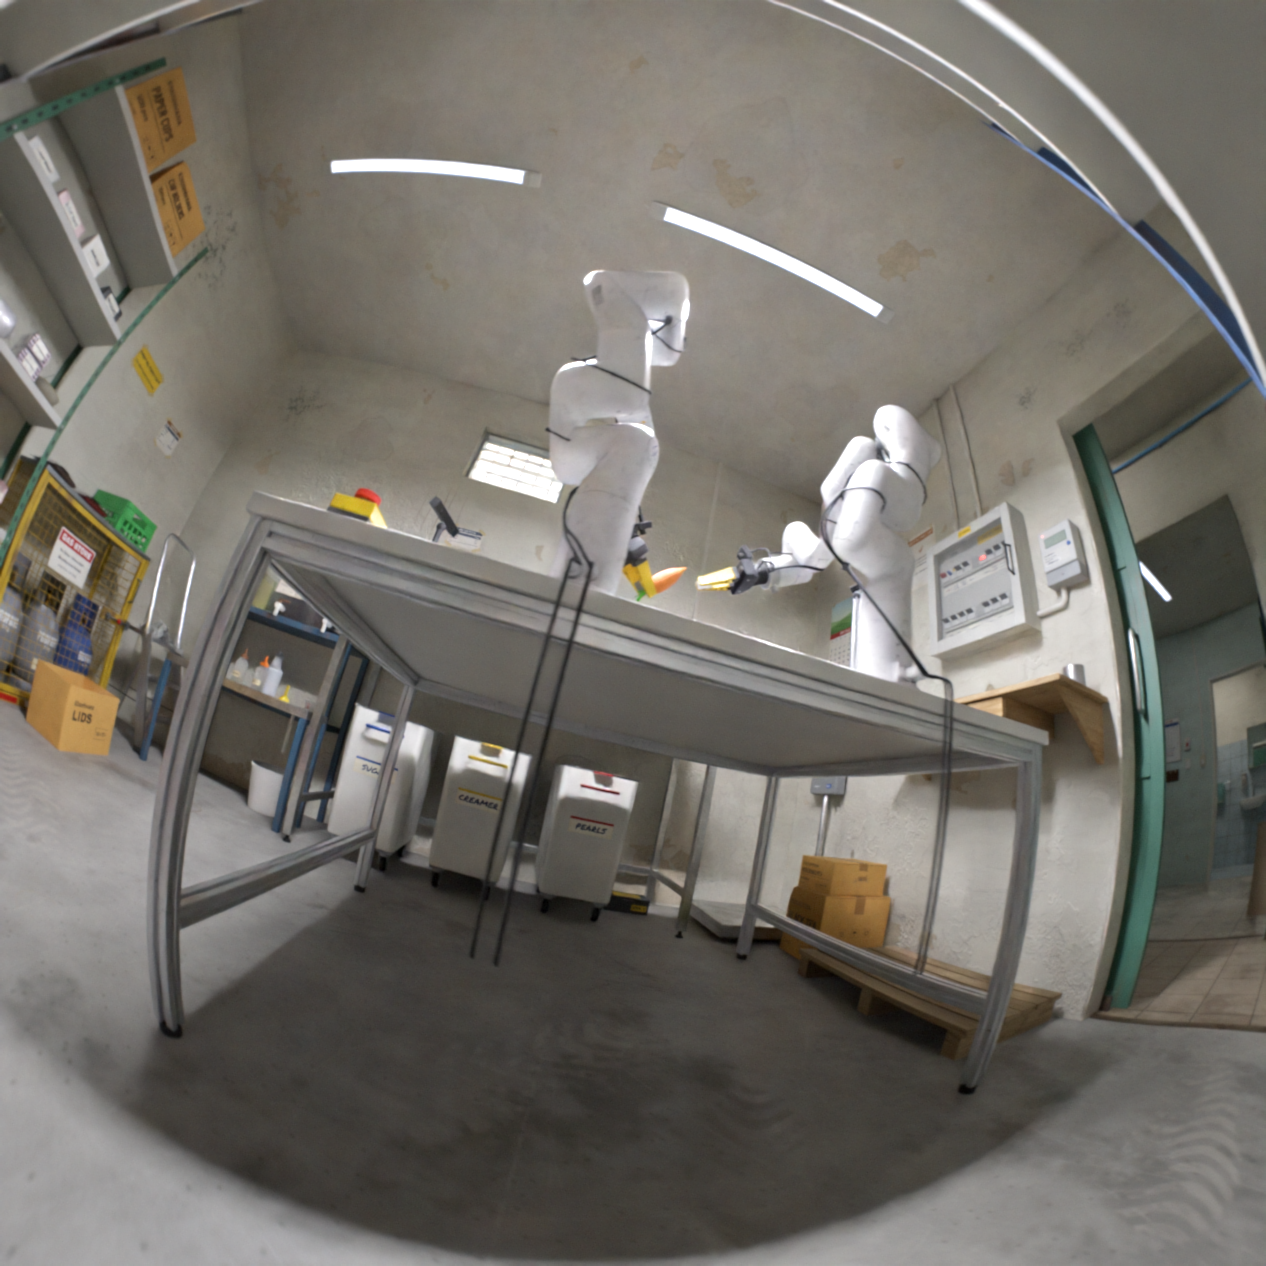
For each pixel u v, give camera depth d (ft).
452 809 5.143
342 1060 1.365
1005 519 4.778
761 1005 3.414
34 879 0.674
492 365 8.403
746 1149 1.382
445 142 4.058
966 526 5.445
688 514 9.438
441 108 3.488
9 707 1.707
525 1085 1.735
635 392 2.171
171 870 1.052
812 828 7.521
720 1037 2.724
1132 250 2.622
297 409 7.704
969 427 6.108
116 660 4.972
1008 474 5.211
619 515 2.078
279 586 5.923
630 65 3.032
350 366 8.315
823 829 6.962
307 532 1.580
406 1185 0.713
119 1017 0.546
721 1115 1.705
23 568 2.179
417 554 1.663
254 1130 0.569
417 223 5.395
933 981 2.386
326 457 7.638
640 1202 0.947
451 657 3.256
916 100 2.640
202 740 1.306
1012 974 1.909
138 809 2.660
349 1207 0.455
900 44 0.957
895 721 2.111
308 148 3.549
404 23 1.870
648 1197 0.986
